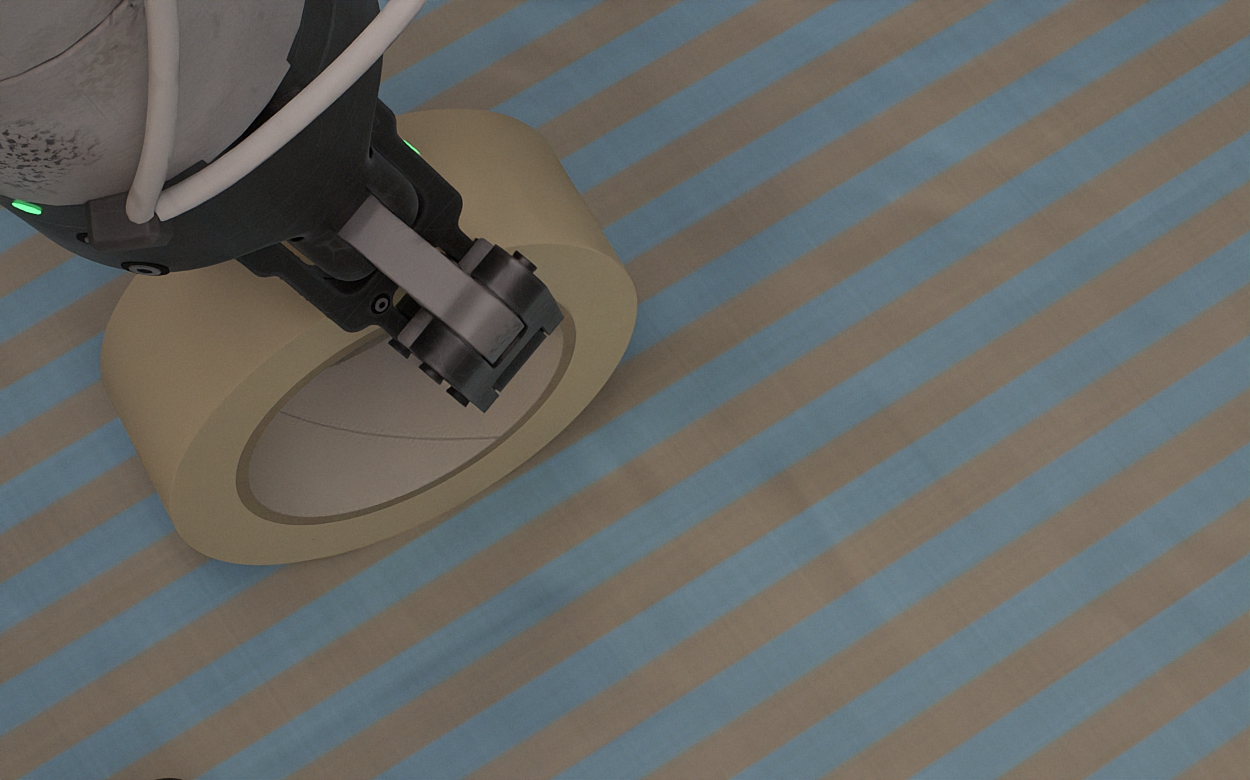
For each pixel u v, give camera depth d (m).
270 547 0.693
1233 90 0.769
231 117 0.478
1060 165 0.760
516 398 0.701
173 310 0.637
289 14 0.479
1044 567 0.711
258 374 0.625
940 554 0.713
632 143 0.767
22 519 0.725
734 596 0.710
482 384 0.559
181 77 0.458
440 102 0.774
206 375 0.630
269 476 0.689
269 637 0.709
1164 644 0.701
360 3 0.513
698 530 0.718
